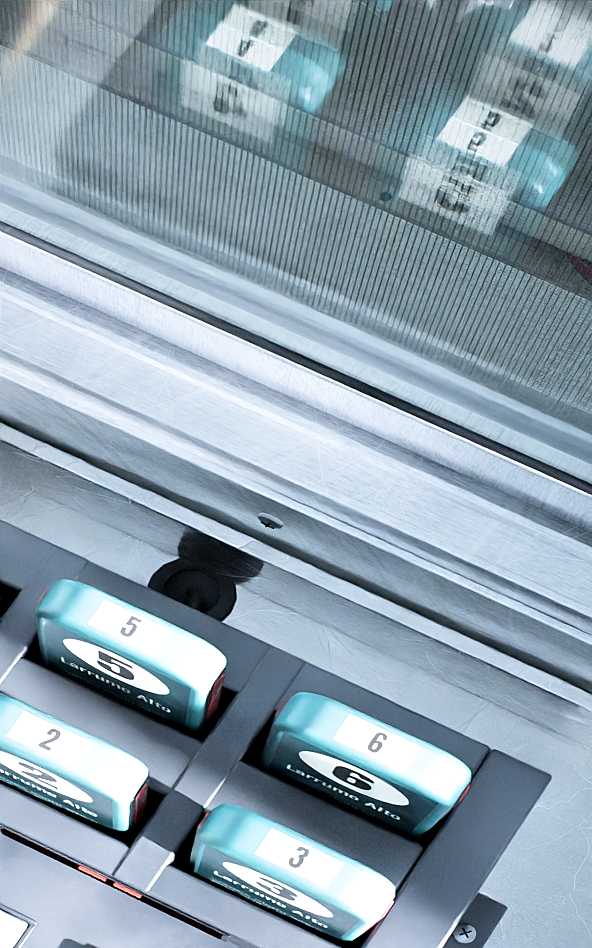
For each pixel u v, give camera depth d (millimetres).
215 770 645
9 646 655
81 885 658
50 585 660
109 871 637
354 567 665
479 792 642
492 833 639
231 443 630
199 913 634
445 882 635
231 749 646
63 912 655
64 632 605
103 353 638
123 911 655
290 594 698
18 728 586
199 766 645
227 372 636
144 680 615
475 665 675
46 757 584
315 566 698
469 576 631
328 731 585
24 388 652
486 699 707
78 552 721
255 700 650
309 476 627
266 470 622
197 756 646
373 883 576
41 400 655
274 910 642
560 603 611
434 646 677
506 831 639
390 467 623
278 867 576
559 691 665
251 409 632
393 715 649
